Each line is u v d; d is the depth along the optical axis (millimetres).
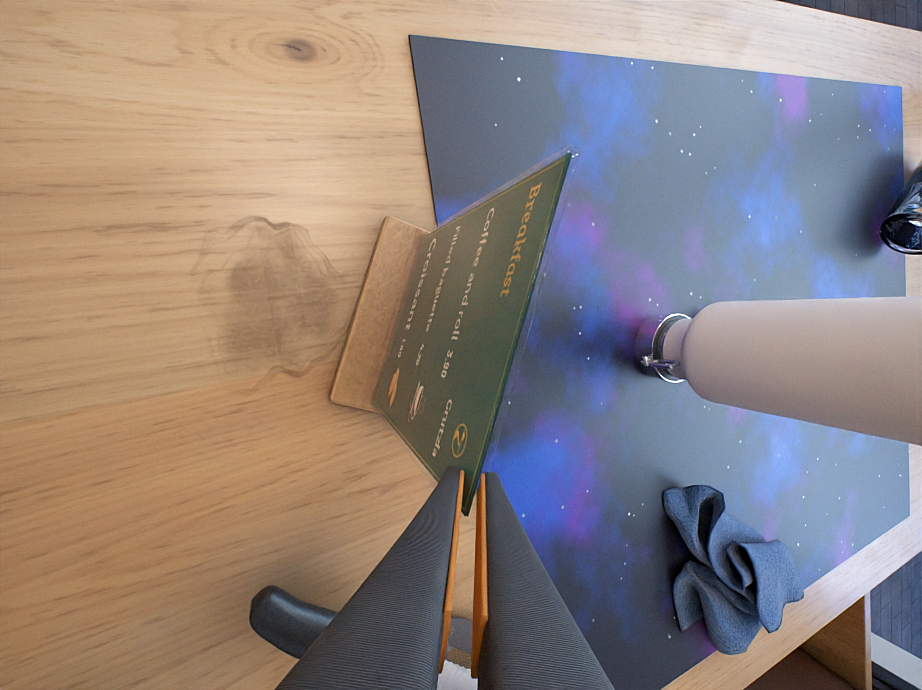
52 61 197
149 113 213
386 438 272
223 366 232
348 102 251
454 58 274
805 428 457
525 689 56
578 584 340
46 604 207
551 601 73
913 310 199
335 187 251
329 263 252
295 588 254
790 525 455
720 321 279
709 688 418
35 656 206
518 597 72
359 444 265
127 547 219
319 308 251
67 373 205
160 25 213
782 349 238
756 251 408
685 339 296
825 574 489
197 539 232
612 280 337
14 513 200
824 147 444
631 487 358
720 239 386
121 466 216
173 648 230
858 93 464
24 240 197
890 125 494
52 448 205
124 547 218
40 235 199
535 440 316
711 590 380
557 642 64
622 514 355
